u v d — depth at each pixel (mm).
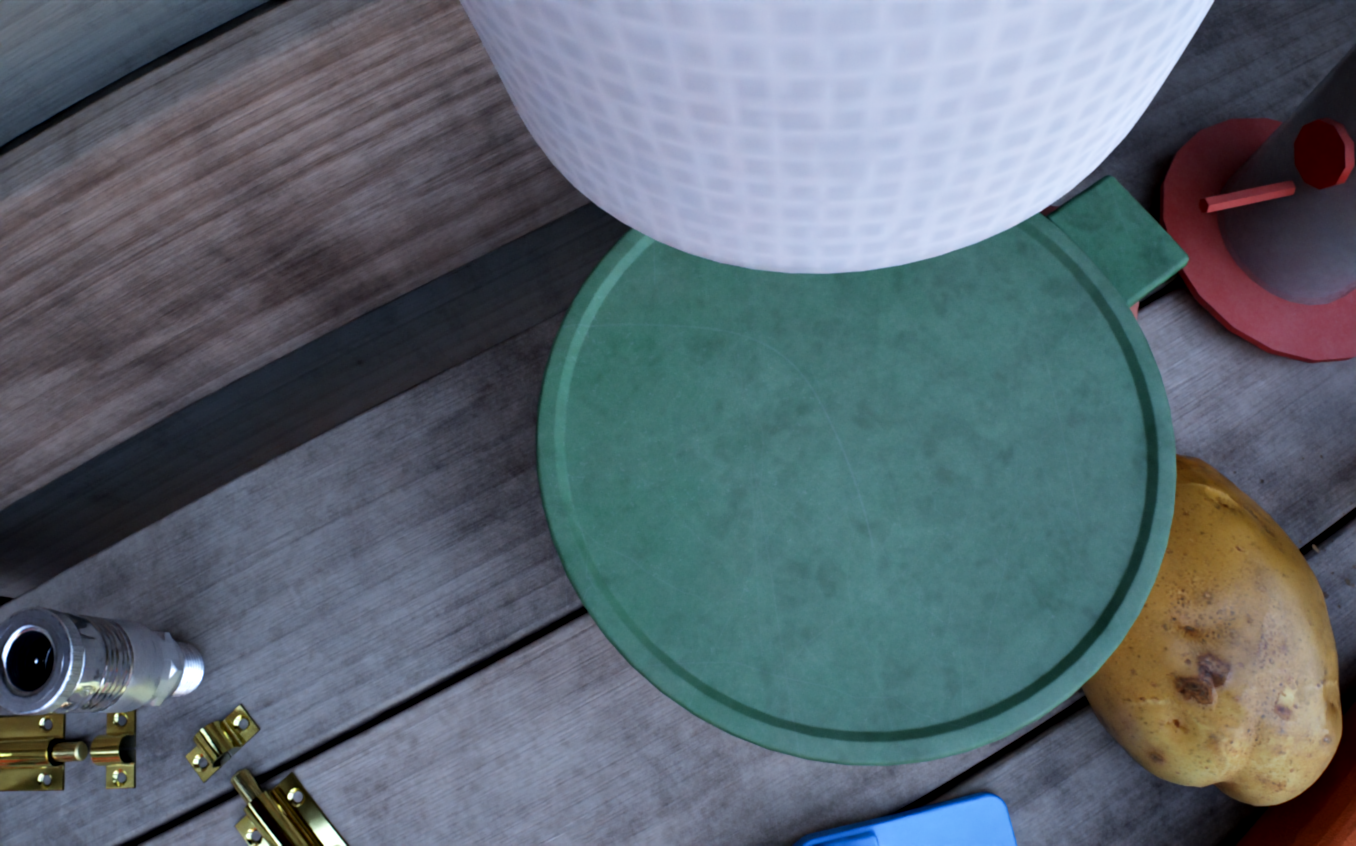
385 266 318
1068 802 271
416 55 237
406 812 284
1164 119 350
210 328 297
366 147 259
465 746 289
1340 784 233
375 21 219
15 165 209
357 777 288
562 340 203
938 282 203
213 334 301
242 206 254
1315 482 297
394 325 477
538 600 303
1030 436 190
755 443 194
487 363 334
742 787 280
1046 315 199
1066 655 175
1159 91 354
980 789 274
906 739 171
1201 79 355
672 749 285
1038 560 181
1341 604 283
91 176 214
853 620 180
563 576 306
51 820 288
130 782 290
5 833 287
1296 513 294
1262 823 250
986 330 199
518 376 331
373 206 285
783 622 181
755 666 179
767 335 202
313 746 294
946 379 196
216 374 323
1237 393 310
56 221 220
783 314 203
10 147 267
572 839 278
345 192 272
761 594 183
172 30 255
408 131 262
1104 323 197
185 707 299
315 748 297
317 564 313
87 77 252
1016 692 173
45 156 208
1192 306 322
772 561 185
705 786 281
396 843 281
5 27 224
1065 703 281
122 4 239
